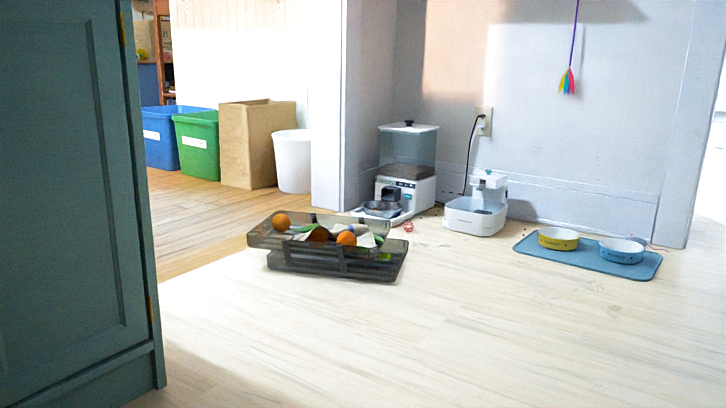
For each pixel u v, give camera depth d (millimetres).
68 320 859
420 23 2159
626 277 1575
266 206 2180
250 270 1571
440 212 2158
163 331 1233
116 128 861
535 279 1559
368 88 2135
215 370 1093
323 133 2070
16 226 769
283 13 2511
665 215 1819
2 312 774
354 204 2165
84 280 869
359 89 2050
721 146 3774
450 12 2082
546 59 1931
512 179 2088
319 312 1338
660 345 1228
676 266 1679
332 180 2098
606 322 1325
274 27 2558
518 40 1968
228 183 2479
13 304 785
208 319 1291
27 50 740
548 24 1901
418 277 1553
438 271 1597
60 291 839
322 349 1177
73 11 775
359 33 1987
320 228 1576
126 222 906
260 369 1100
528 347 1206
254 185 2409
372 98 2171
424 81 2206
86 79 813
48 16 749
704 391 1066
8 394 796
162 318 1290
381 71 2190
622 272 1613
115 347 932
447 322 1305
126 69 858
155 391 1024
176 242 1773
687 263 1705
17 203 764
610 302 1430
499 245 1818
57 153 798
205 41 2825
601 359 1166
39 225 795
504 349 1195
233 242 1772
